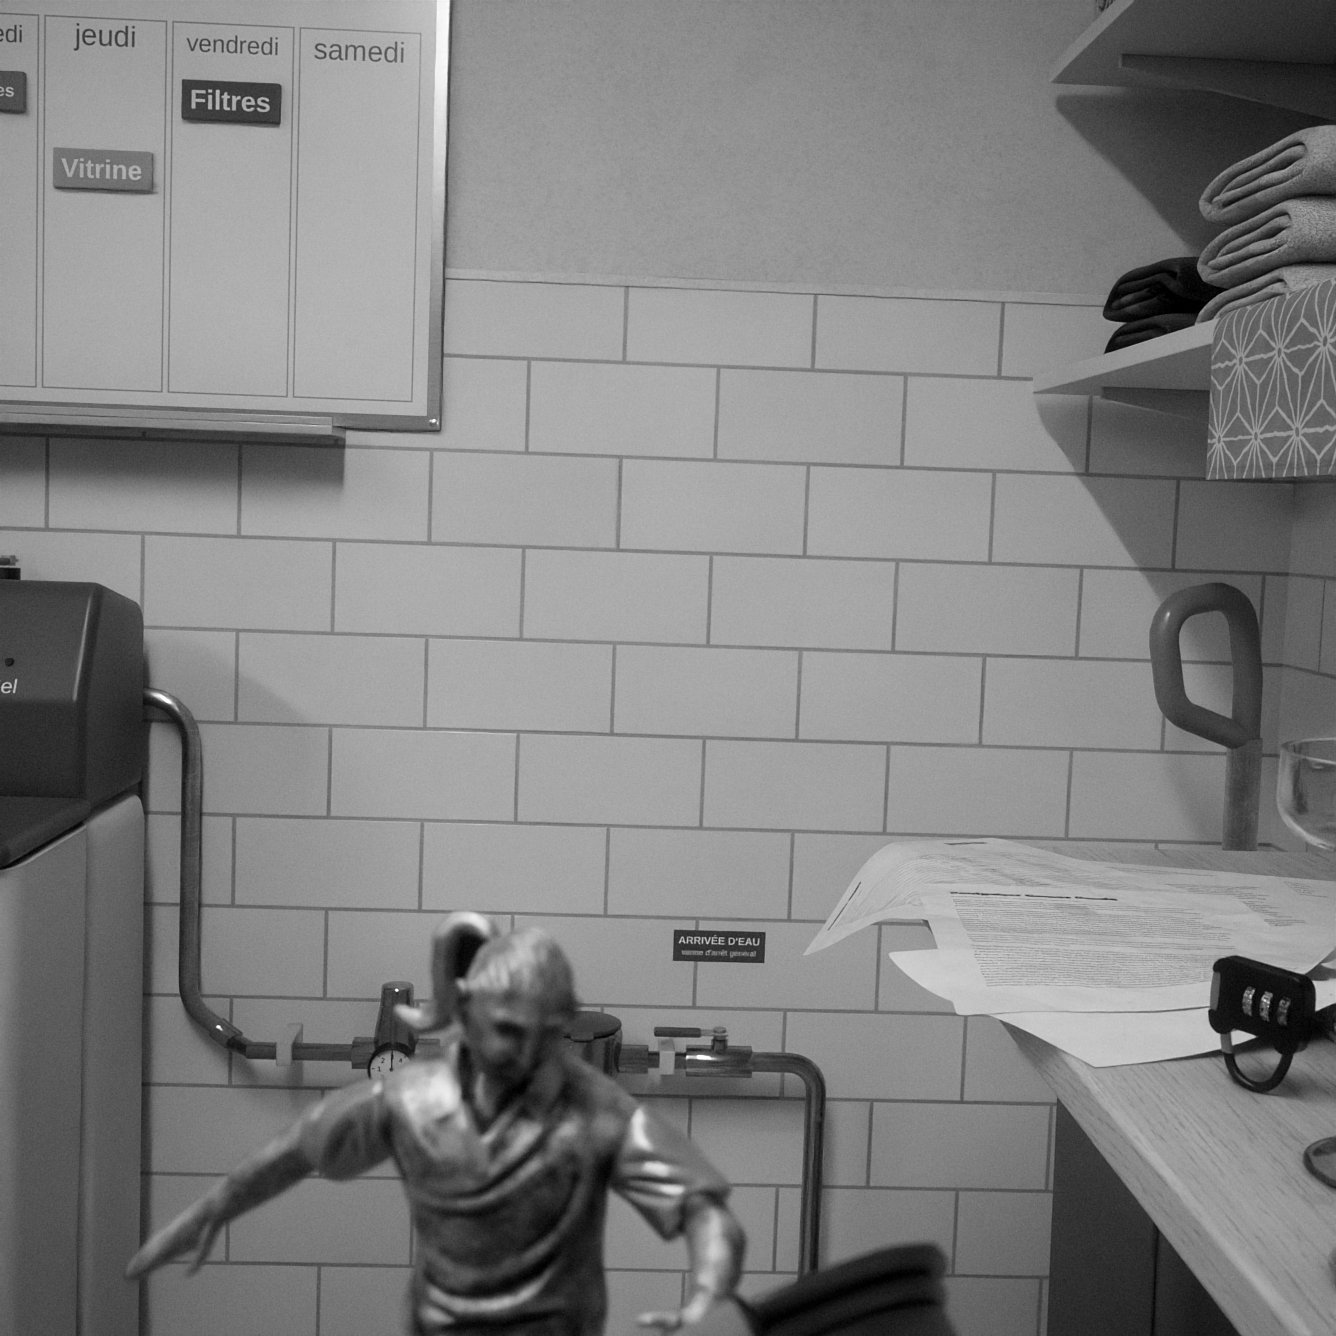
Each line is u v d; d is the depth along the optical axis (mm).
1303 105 1699
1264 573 1900
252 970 1891
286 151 1812
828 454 1870
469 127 1829
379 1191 1918
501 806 1887
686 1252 1938
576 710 1882
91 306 1817
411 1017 294
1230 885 1201
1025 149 1854
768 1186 1935
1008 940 1014
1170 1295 1638
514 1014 274
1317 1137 709
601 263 1846
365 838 1884
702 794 1895
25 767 1600
